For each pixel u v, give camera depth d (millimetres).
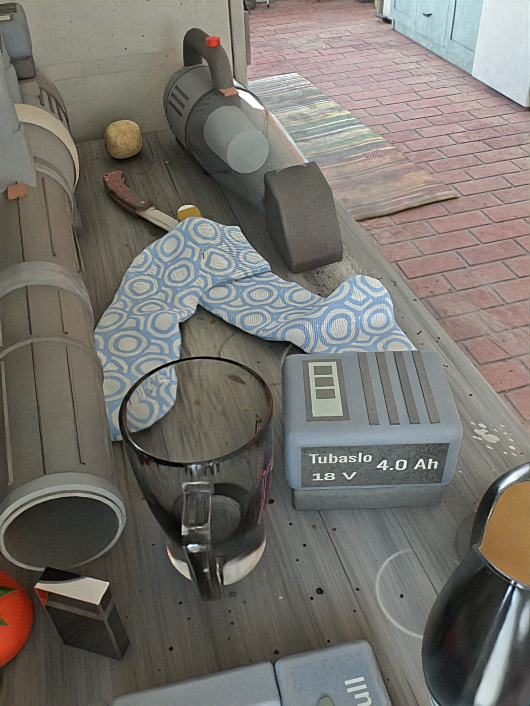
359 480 410
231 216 747
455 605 230
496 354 1754
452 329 1842
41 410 373
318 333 546
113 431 486
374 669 309
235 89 751
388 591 392
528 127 2885
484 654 219
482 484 448
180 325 597
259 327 571
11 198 562
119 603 393
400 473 406
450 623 230
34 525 382
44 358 406
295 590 395
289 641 371
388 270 651
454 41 3460
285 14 4512
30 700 352
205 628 379
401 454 394
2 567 415
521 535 387
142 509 444
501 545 384
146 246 705
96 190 811
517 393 1640
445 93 3241
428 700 344
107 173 810
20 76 722
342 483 412
